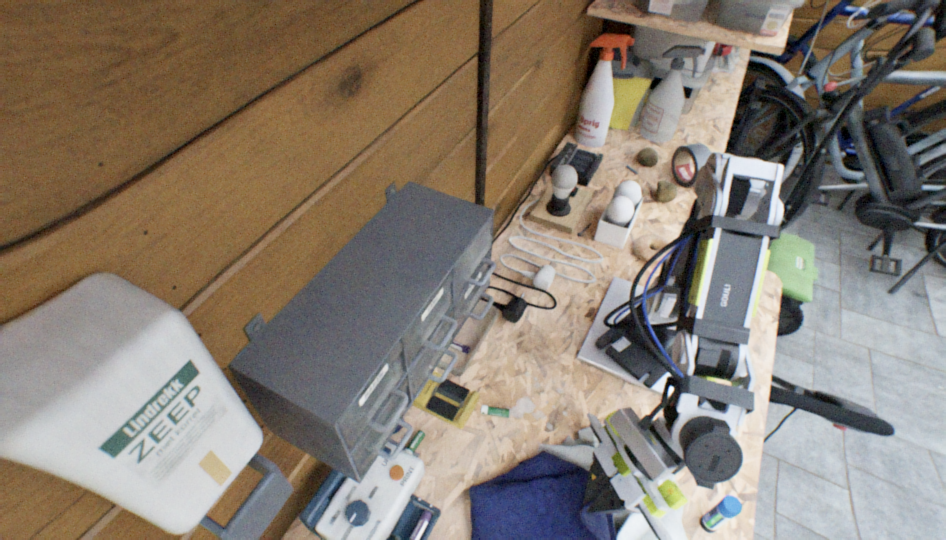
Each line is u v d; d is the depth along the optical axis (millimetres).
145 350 303
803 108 2116
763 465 1760
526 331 987
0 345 299
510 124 1041
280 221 523
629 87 1398
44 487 385
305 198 548
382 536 697
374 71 564
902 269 2425
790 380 1997
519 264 1112
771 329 993
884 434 970
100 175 330
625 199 1096
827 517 1653
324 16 464
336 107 528
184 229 408
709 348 603
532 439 836
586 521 678
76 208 324
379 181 656
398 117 643
